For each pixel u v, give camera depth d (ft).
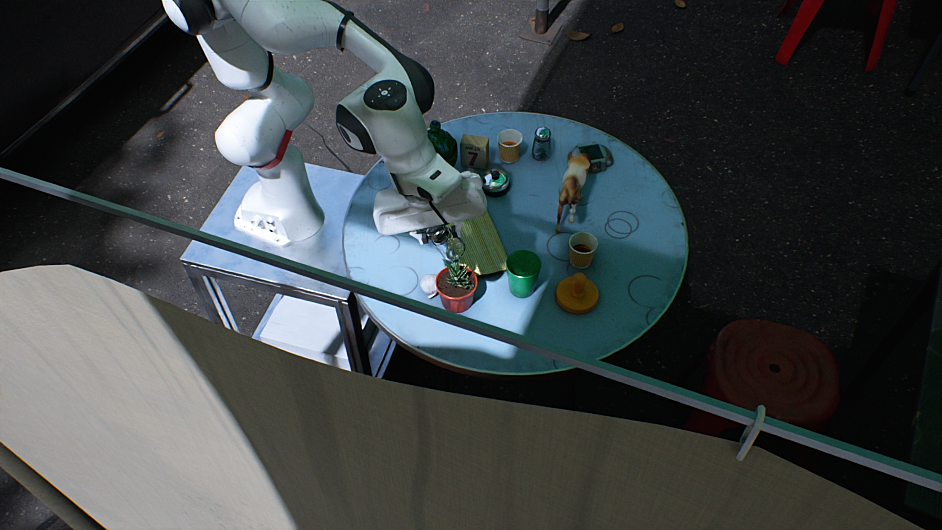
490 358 5.270
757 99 10.304
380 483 1.957
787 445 7.385
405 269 5.778
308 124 10.439
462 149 6.271
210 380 2.099
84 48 9.575
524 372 5.192
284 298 7.646
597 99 10.483
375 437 1.768
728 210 9.170
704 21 11.364
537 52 11.160
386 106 3.907
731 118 10.115
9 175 1.595
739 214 9.125
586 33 11.363
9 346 2.672
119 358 2.308
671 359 7.979
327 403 1.762
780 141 9.815
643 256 5.753
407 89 3.976
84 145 10.337
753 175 9.490
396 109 3.911
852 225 8.948
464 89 10.748
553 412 1.322
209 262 6.241
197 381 2.167
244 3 4.291
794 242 8.837
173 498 3.513
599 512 1.514
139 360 2.253
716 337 6.423
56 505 4.713
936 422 4.892
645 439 1.247
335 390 1.688
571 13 11.671
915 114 9.966
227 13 4.636
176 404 2.445
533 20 11.567
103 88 11.034
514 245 5.874
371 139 4.129
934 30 10.905
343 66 11.163
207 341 1.852
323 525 2.620
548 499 1.577
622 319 5.420
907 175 9.363
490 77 10.878
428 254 5.857
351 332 6.328
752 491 1.211
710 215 9.137
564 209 6.075
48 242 9.331
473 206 4.417
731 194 9.321
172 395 2.392
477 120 6.758
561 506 1.573
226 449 2.586
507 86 10.743
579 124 6.663
